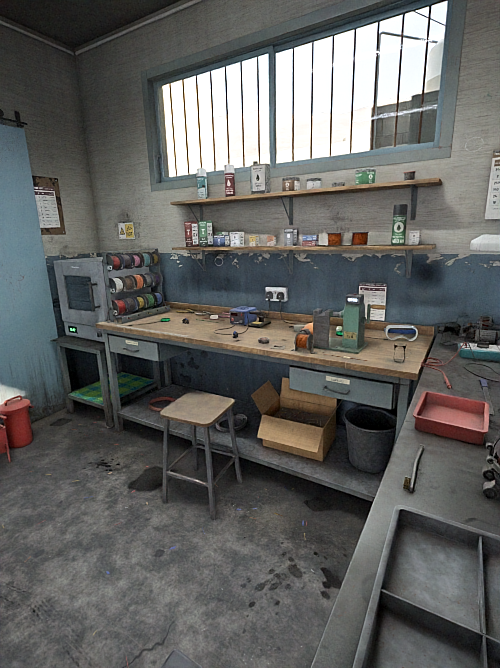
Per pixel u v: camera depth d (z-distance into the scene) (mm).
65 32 2647
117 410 2635
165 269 2893
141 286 2629
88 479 2177
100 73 2790
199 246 2582
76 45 2828
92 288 2548
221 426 2394
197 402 1953
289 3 1999
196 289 2777
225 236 2402
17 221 2600
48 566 1611
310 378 1751
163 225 2804
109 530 1796
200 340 2030
